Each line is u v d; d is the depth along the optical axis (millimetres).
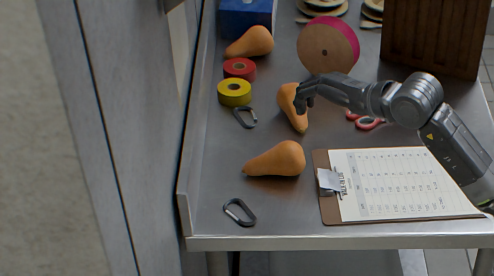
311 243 1345
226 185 1405
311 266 1968
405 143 1552
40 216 750
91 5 749
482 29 1650
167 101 1205
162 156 1150
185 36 1391
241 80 1607
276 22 1853
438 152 1213
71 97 679
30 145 688
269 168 1407
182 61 1347
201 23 1621
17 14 597
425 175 1476
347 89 1227
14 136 679
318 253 2004
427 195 1433
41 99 655
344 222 1360
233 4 1742
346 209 1382
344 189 1422
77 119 697
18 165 702
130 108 925
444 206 1415
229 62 1653
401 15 1697
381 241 1362
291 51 1763
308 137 1534
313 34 1621
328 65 1664
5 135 677
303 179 1439
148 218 1030
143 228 994
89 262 804
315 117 1586
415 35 1720
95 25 763
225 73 1632
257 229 1330
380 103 1193
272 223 1344
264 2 1763
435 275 2523
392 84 1214
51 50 625
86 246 786
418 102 1151
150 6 1069
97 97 767
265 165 1406
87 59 735
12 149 689
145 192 1012
